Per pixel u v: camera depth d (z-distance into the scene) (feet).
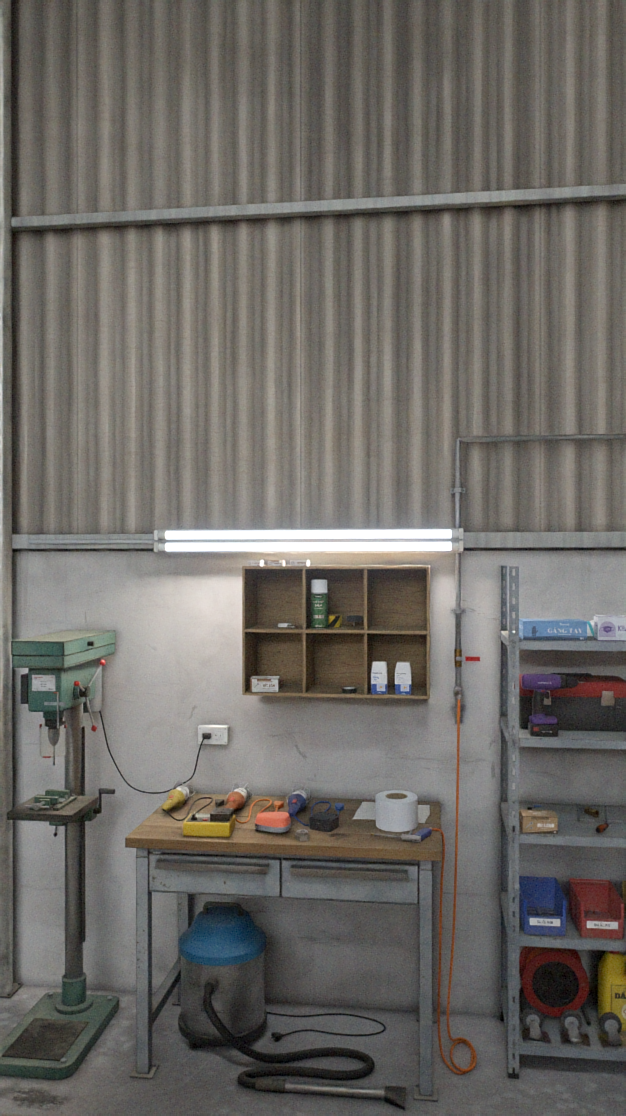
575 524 11.343
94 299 12.257
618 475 11.339
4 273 12.033
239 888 9.997
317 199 11.846
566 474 11.351
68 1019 11.121
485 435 11.521
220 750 11.950
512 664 10.080
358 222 11.694
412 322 11.613
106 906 12.168
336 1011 11.600
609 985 10.382
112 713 12.149
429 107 11.643
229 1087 9.929
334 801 11.574
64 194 12.313
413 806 10.345
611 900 10.594
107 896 12.166
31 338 12.341
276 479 11.859
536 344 11.393
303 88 11.789
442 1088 9.908
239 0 11.894
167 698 12.046
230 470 12.008
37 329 12.366
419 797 11.600
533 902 10.858
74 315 12.213
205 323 12.046
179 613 12.020
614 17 11.333
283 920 11.843
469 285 11.549
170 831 10.298
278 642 11.821
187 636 12.006
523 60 11.483
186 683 12.010
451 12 11.528
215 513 11.957
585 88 11.382
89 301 12.266
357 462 11.702
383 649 11.637
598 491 11.297
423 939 9.733
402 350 11.698
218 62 11.944
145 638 12.084
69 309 12.296
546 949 10.801
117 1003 11.583
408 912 11.624
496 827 11.471
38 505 12.371
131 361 12.106
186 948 10.710
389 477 11.646
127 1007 11.707
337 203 11.555
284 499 11.912
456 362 11.583
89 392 12.267
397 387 11.693
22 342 12.312
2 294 12.022
